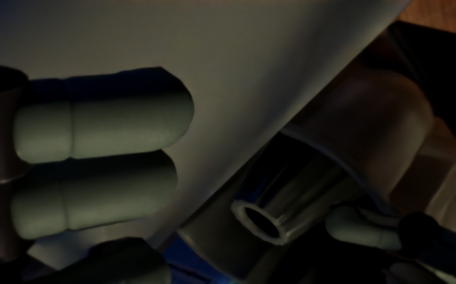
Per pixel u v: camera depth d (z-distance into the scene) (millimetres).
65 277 134
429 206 444
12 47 224
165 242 910
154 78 123
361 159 434
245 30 257
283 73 274
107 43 233
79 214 132
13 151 117
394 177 446
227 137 267
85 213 133
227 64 255
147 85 121
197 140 256
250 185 537
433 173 456
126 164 134
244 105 266
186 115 124
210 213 660
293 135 434
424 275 357
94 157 134
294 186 530
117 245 139
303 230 541
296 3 268
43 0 230
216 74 253
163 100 122
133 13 238
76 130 118
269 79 270
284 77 276
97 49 232
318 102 456
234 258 659
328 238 656
